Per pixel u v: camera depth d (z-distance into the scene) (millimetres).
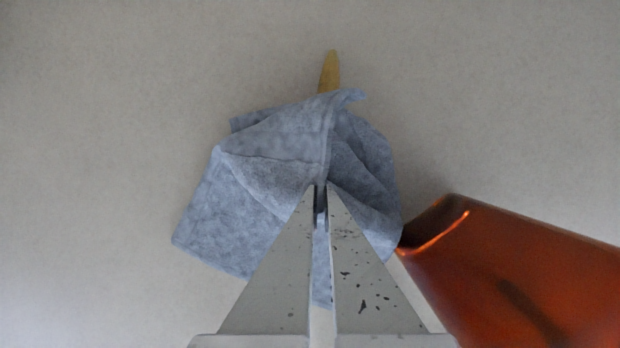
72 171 277
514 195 264
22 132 276
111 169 275
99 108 272
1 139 277
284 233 114
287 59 263
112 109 271
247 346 62
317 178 168
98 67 269
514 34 254
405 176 266
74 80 271
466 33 256
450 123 261
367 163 247
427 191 266
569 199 262
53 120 274
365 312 74
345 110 225
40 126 275
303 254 100
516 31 254
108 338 287
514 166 262
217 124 269
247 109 267
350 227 118
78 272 284
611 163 259
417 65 259
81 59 269
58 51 269
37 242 283
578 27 252
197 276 279
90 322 287
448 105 260
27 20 269
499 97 258
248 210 262
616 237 263
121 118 272
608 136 257
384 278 87
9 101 274
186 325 283
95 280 283
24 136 276
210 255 269
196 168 272
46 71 271
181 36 265
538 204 263
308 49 261
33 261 284
